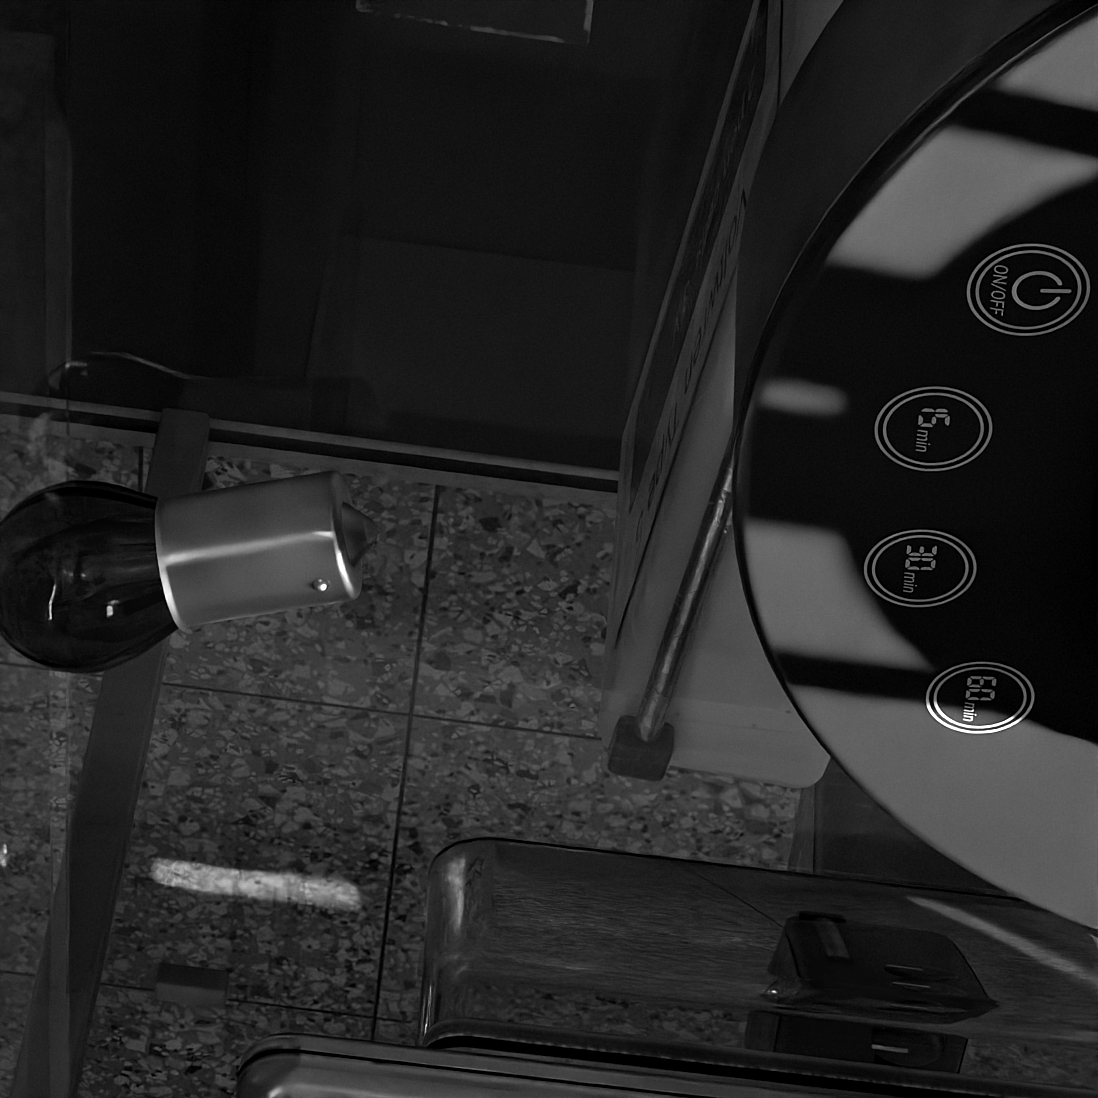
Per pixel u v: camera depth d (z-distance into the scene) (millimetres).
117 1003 2107
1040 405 325
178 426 1064
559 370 1047
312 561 379
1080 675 353
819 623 349
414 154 987
